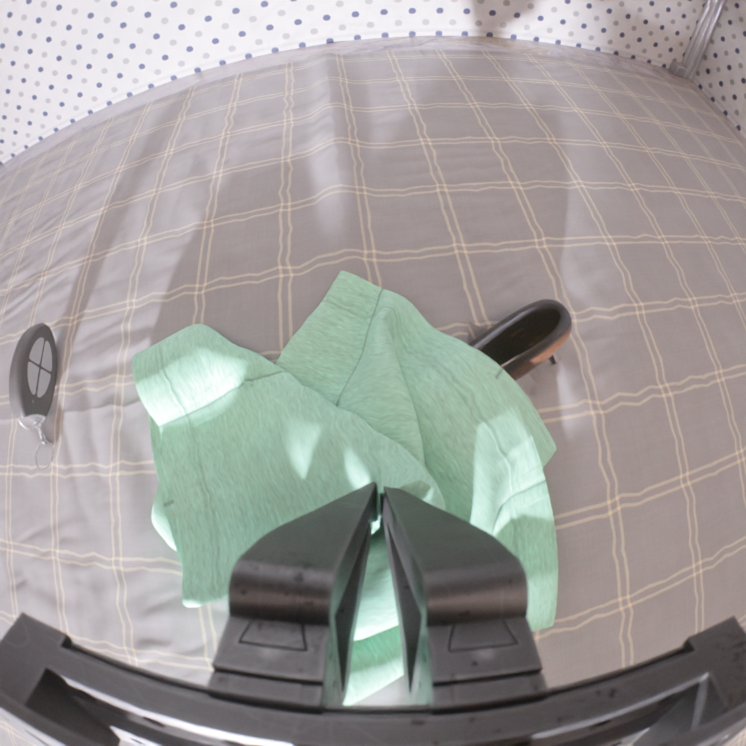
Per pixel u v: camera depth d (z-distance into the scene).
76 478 0.188
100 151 0.308
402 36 0.353
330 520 0.094
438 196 0.246
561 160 0.258
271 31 0.327
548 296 0.213
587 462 0.179
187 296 0.228
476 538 0.079
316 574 0.065
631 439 0.181
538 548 0.160
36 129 0.336
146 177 0.278
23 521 0.177
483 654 0.053
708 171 0.261
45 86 0.287
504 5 0.309
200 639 0.155
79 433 0.198
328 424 0.157
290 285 0.225
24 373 0.179
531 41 0.352
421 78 0.308
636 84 0.319
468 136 0.270
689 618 0.139
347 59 0.329
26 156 0.344
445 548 0.075
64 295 0.238
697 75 0.329
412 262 0.226
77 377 0.212
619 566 0.157
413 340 0.197
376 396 0.162
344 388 0.185
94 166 0.299
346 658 0.082
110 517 0.179
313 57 0.332
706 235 0.230
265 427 0.175
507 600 0.060
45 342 0.203
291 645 0.056
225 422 0.186
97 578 0.166
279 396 0.179
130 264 0.242
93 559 0.170
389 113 0.285
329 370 0.198
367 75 0.314
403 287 0.220
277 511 0.158
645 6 0.268
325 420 0.159
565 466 0.179
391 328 0.190
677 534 0.159
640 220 0.235
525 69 0.317
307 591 0.062
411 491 0.132
